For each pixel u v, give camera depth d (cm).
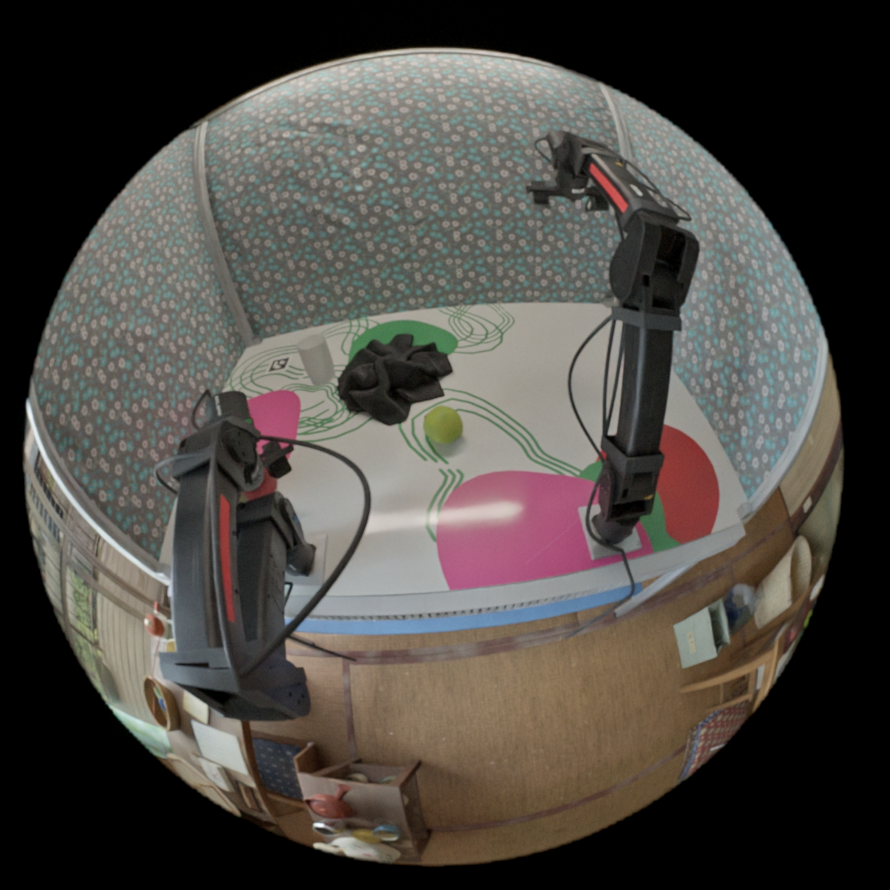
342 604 46.5
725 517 46.1
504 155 58.9
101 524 33.4
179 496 25.6
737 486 49.5
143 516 48.8
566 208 70.7
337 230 75.0
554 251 82.3
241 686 14.5
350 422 69.6
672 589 109.8
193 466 26.9
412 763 75.5
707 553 44.4
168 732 48.7
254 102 25.9
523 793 66.2
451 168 62.9
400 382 70.5
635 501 43.7
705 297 50.9
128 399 45.8
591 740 77.6
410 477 59.6
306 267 82.5
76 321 22.9
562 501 53.7
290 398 77.1
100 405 36.8
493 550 49.8
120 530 38.8
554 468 57.9
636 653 97.1
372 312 97.0
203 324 72.5
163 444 58.1
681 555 44.3
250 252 74.9
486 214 74.1
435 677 103.9
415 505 56.0
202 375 74.0
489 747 83.7
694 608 101.5
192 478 26.9
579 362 76.1
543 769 73.2
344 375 77.4
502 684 99.7
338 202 68.3
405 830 34.9
